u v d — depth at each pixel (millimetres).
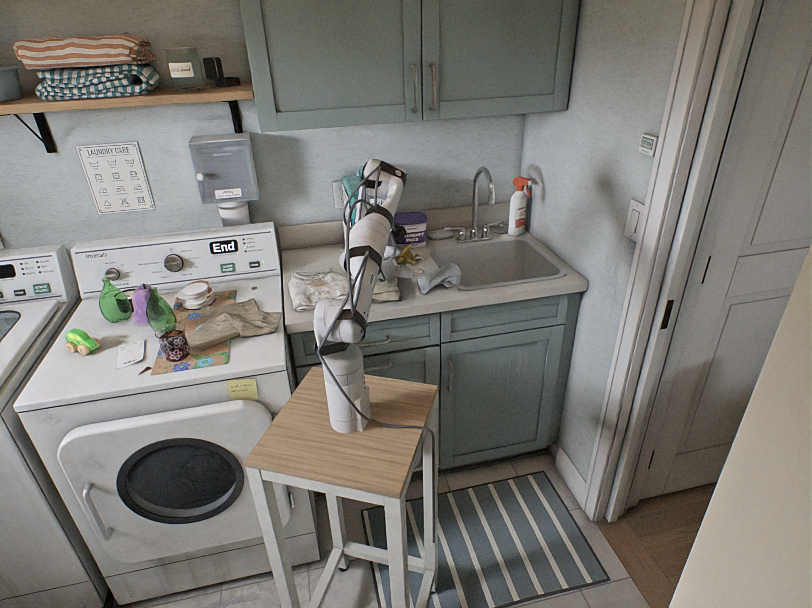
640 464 1931
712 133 1263
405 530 1145
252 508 1600
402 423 1232
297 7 1461
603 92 1577
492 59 1649
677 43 1262
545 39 1657
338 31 1513
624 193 1544
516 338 1874
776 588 191
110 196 1890
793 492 178
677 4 1245
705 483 2121
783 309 1726
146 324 1617
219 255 1853
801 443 173
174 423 1384
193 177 1928
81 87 1527
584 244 1801
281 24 1471
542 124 1975
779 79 1308
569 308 1881
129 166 1857
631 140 1480
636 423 1731
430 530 1599
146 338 1559
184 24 1695
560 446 2207
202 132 1862
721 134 1299
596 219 1707
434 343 1801
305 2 1459
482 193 2227
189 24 1698
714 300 1630
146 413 1405
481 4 1565
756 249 1575
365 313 1095
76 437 1337
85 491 1387
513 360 1931
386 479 1085
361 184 1255
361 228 1180
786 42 1263
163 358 1457
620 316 1650
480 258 2128
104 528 1454
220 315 1635
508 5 1584
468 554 1894
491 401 2007
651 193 1403
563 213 1913
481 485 2167
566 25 1644
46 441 1376
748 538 201
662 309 1513
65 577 1625
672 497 2090
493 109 1720
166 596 1793
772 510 188
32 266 1736
